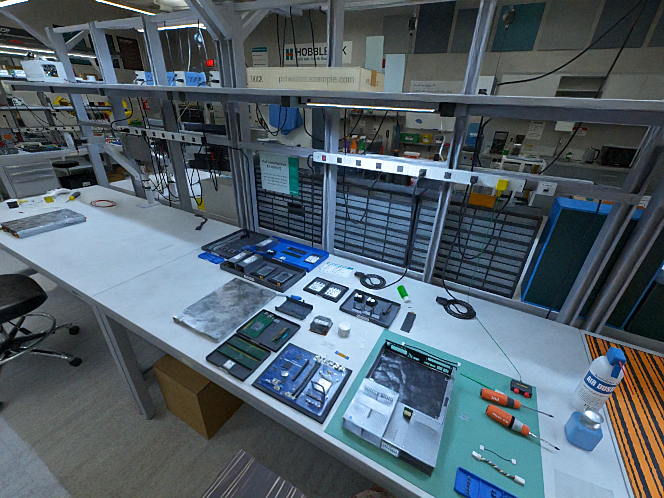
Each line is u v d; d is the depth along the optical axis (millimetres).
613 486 688
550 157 4962
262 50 6876
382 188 1476
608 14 4107
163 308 1190
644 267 1073
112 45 6810
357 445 745
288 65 6712
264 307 1223
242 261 1472
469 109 1018
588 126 4669
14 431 1525
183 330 1084
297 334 1090
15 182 3427
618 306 1159
